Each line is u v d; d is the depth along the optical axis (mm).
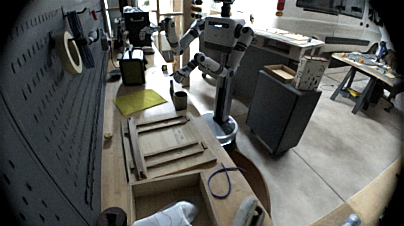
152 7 5865
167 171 704
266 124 1991
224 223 568
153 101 1145
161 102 1138
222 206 615
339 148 2215
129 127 869
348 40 4547
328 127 2573
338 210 596
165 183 601
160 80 1408
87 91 730
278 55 2219
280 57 2207
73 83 559
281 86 1682
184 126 932
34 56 320
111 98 1166
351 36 4522
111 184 664
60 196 332
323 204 1594
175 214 458
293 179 1830
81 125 572
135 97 1177
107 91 1240
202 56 1170
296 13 3543
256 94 2046
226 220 576
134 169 704
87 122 651
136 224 436
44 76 358
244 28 1310
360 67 2595
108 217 485
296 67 2291
